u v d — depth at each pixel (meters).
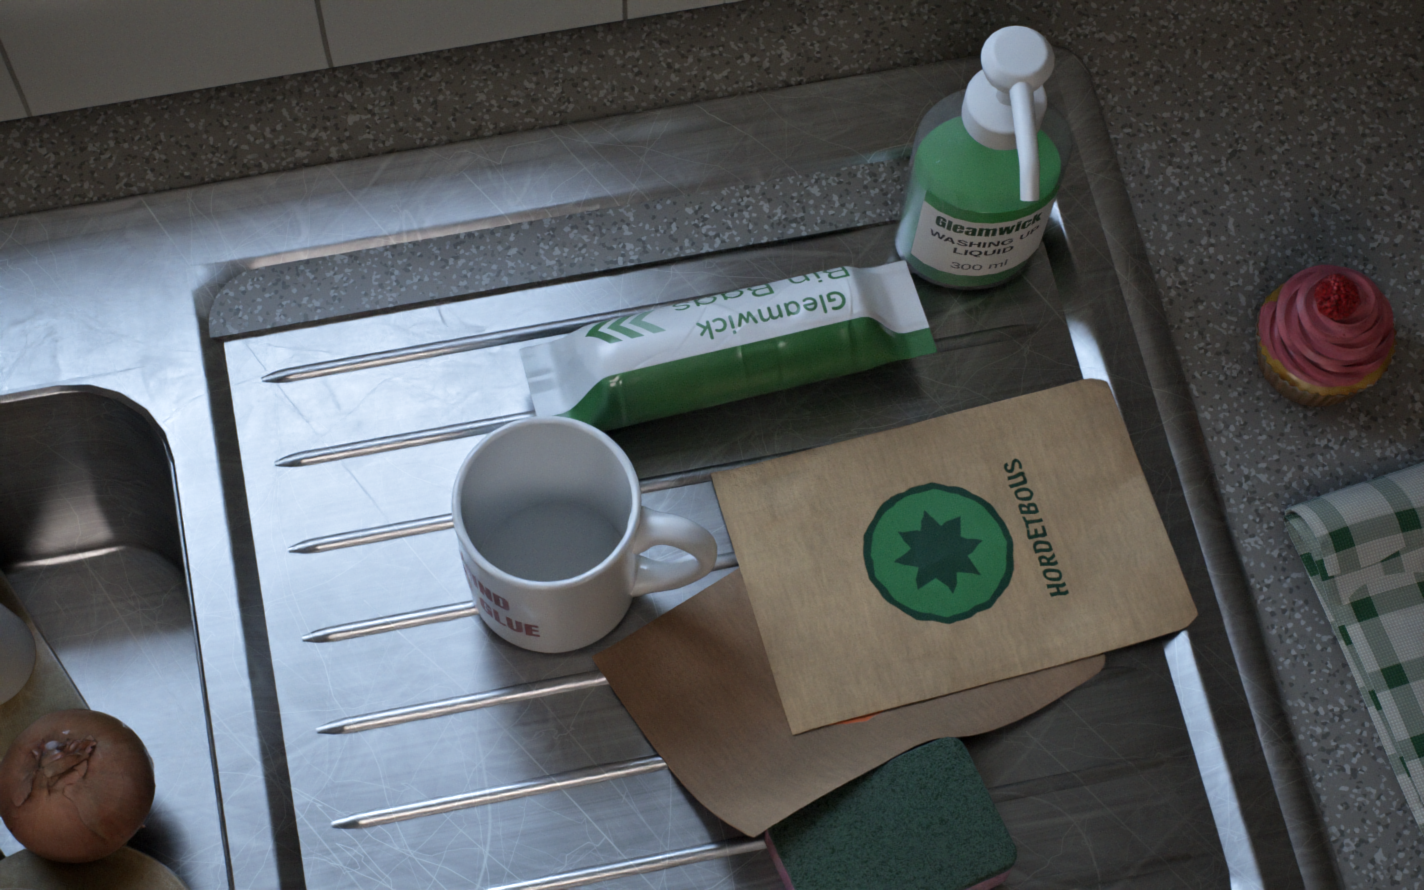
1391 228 1.311
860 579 1.227
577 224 1.302
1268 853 1.177
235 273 1.286
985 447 1.257
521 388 1.269
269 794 1.178
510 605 1.155
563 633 1.183
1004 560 1.233
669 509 1.245
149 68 1.300
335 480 1.247
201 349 1.267
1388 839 1.183
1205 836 1.186
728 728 1.199
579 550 1.226
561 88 1.333
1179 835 1.186
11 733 1.336
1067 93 1.335
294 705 1.202
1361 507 1.224
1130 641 1.218
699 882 1.172
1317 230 1.310
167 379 1.260
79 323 1.271
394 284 1.286
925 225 1.241
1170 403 1.265
